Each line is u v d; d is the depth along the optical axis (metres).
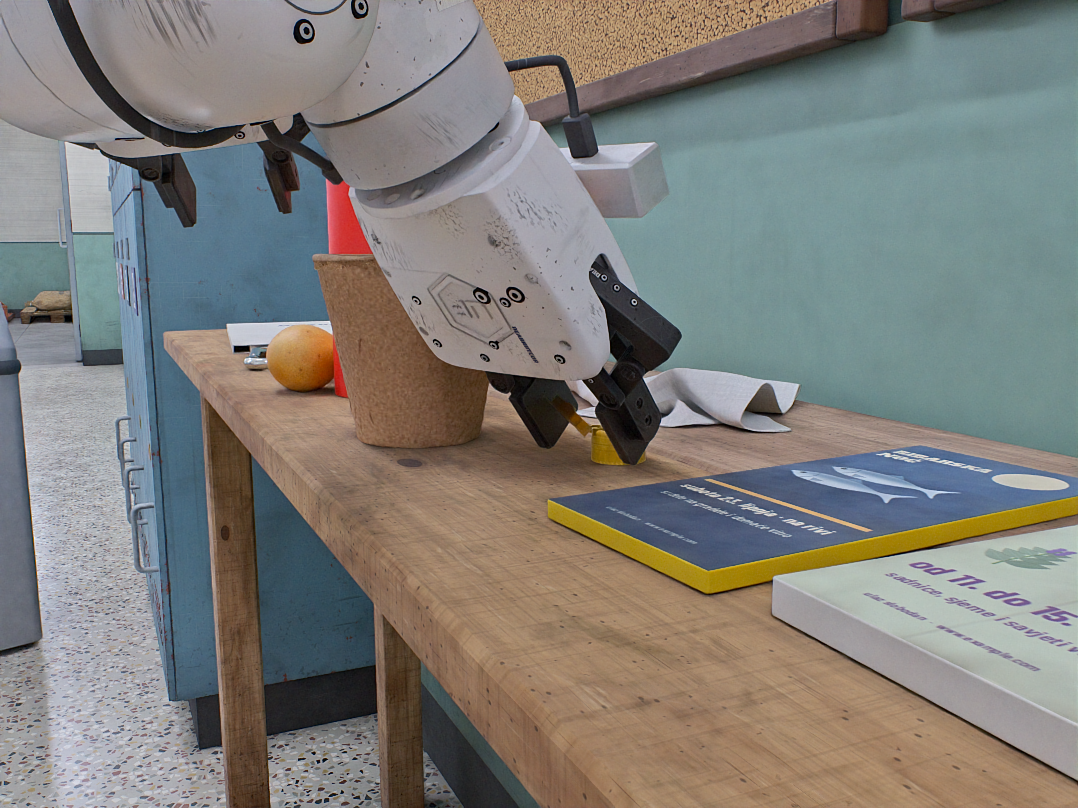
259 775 1.357
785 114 0.703
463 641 0.269
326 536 0.424
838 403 0.675
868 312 0.642
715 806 0.185
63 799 1.526
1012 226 0.538
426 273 0.403
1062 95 0.505
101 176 7.254
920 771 0.196
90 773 1.602
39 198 12.844
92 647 2.114
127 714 1.806
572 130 0.424
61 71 0.251
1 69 0.267
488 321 0.408
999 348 0.551
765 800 0.186
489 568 0.324
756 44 0.691
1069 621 0.241
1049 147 0.514
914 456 0.452
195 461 1.594
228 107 0.240
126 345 2.351
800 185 0.694
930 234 0.591
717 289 0.795
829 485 0.398
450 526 0.373
